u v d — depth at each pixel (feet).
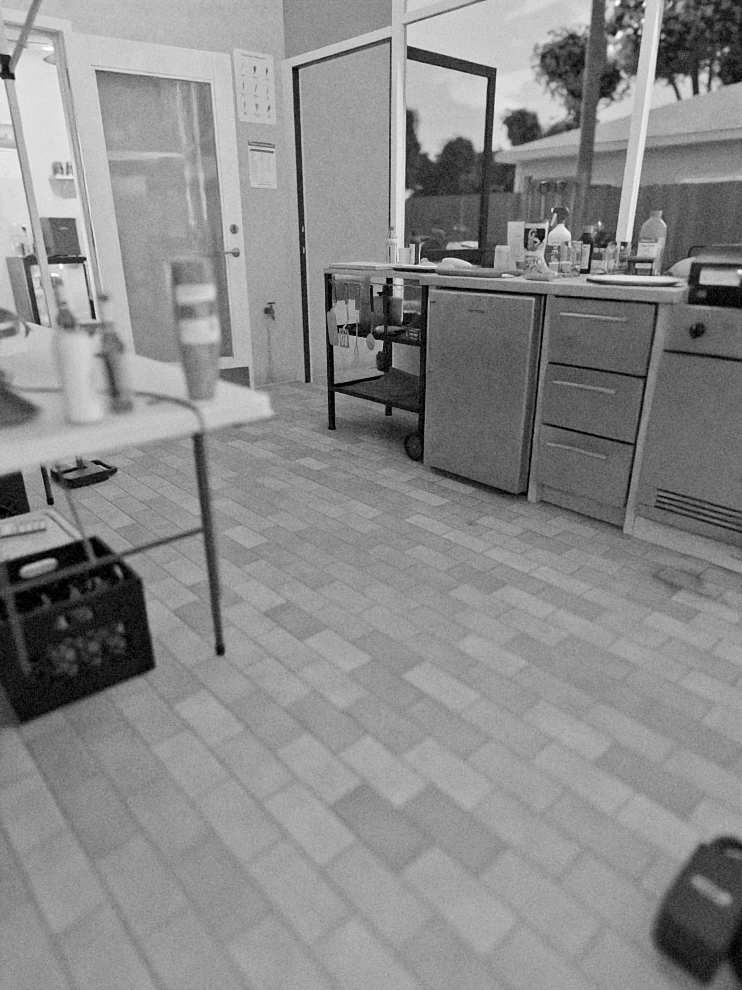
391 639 6.022
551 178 22.793
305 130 14.831
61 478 4.809
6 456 3.573
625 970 3.317
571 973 3.304
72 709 5.145
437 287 9.379
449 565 7.360
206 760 4.644
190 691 5.344
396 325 11.586
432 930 3.509
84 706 5.177
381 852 3.951
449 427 9.593
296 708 5.150
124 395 4.174
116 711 5.122
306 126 14.820
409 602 6.625
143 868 3.855
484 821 4.158
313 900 3.668
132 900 3.670
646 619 6.325
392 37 11.654
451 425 9.552
